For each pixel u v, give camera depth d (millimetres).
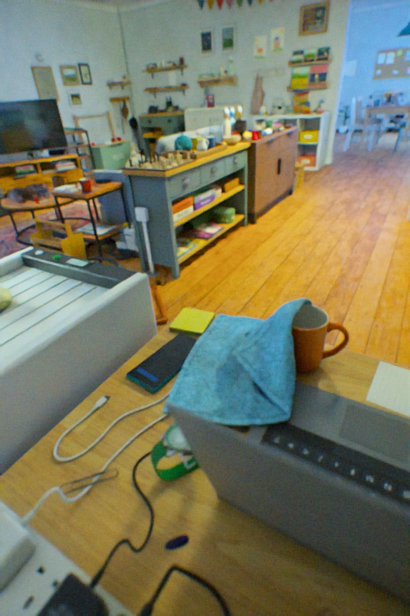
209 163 2501
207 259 2753
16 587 321
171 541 374
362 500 188
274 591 334
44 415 538
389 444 442
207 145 2542
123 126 6683
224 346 638
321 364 596
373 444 444
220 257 2769
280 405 491
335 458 431
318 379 567
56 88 5378
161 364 611
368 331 1831
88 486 431
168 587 342
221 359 601
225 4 5161
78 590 289
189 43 5706
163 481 435
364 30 7804
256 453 220
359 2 7119
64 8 5213
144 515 402
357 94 8466
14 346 554
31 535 358
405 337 1770
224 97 5854
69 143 5499
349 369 582
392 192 4003
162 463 457
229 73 5522
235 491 339
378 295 2128
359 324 1889
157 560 362
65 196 2724
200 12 5389
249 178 3145
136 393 567
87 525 397
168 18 5678
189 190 2370
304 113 5039
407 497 385
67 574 300
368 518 204
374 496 183
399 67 7807
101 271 704
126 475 446
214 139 2570
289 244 2900
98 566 361
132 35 6136
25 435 515
